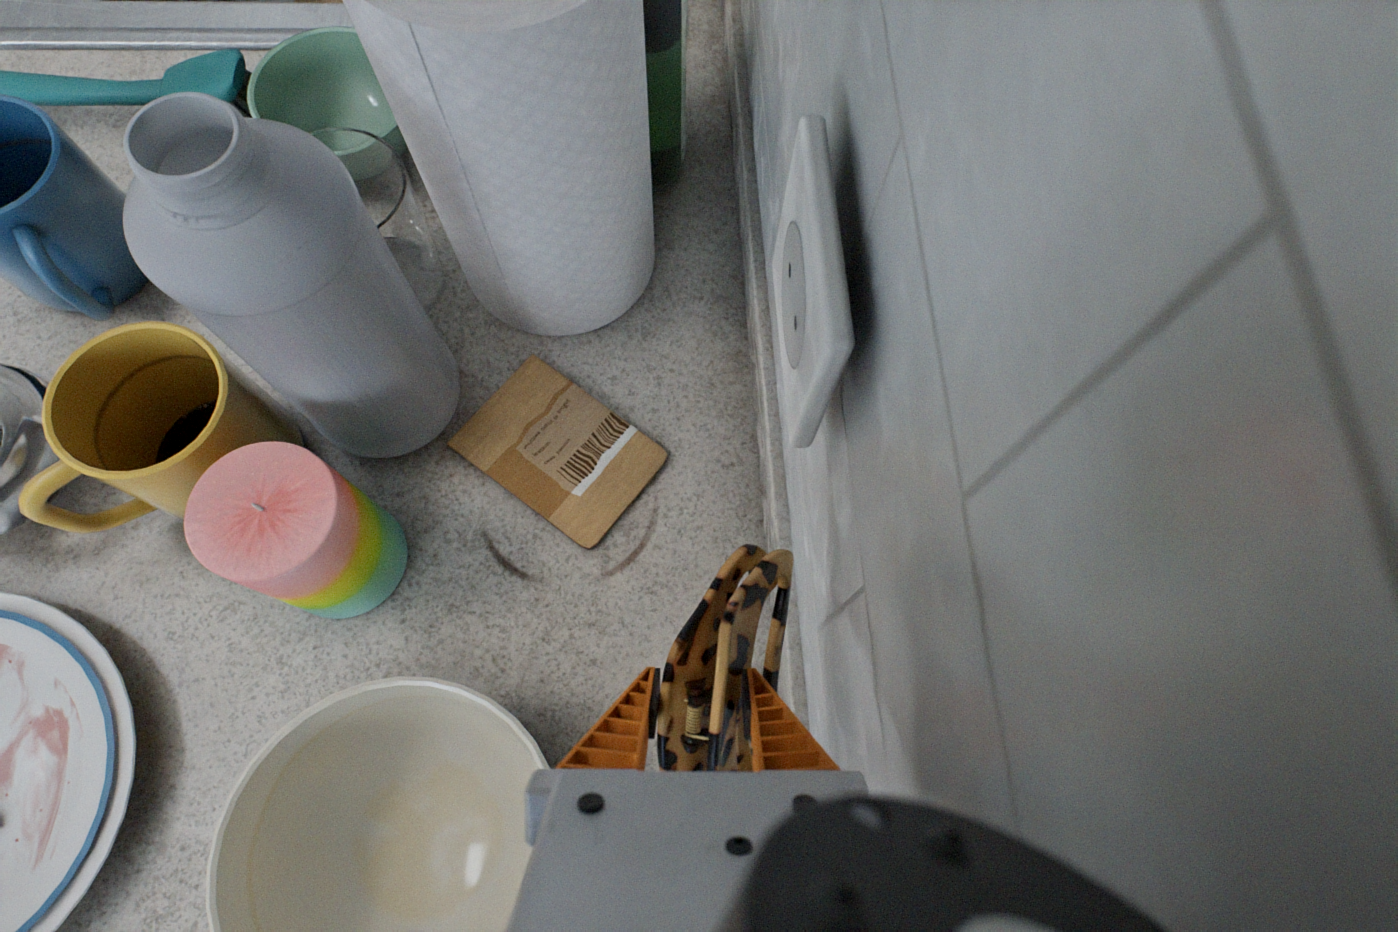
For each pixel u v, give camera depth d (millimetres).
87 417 404
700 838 177
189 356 425
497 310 504
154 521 461
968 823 88
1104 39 116
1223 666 97
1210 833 100
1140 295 110
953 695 191
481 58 310
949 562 190
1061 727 138
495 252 435
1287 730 87
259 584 363
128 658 437
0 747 412
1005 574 158
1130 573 115
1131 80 110
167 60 562
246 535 363
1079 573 130
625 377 511
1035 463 143
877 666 261
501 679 447
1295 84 82
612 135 380
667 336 522
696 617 276
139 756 422
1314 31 79
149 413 445
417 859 411
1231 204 92
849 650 302
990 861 82
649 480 487
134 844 409
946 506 190
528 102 334
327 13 582
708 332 525
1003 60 148
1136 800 116
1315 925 84
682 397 509
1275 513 87
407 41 308
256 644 444
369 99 551
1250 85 88
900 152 212
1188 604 103
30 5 565
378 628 451
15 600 423
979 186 162
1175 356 103
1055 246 132
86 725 409
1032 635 148
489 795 421
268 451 376
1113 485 119
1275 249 85
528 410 494
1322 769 82
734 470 496
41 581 446
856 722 296
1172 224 102
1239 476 92
